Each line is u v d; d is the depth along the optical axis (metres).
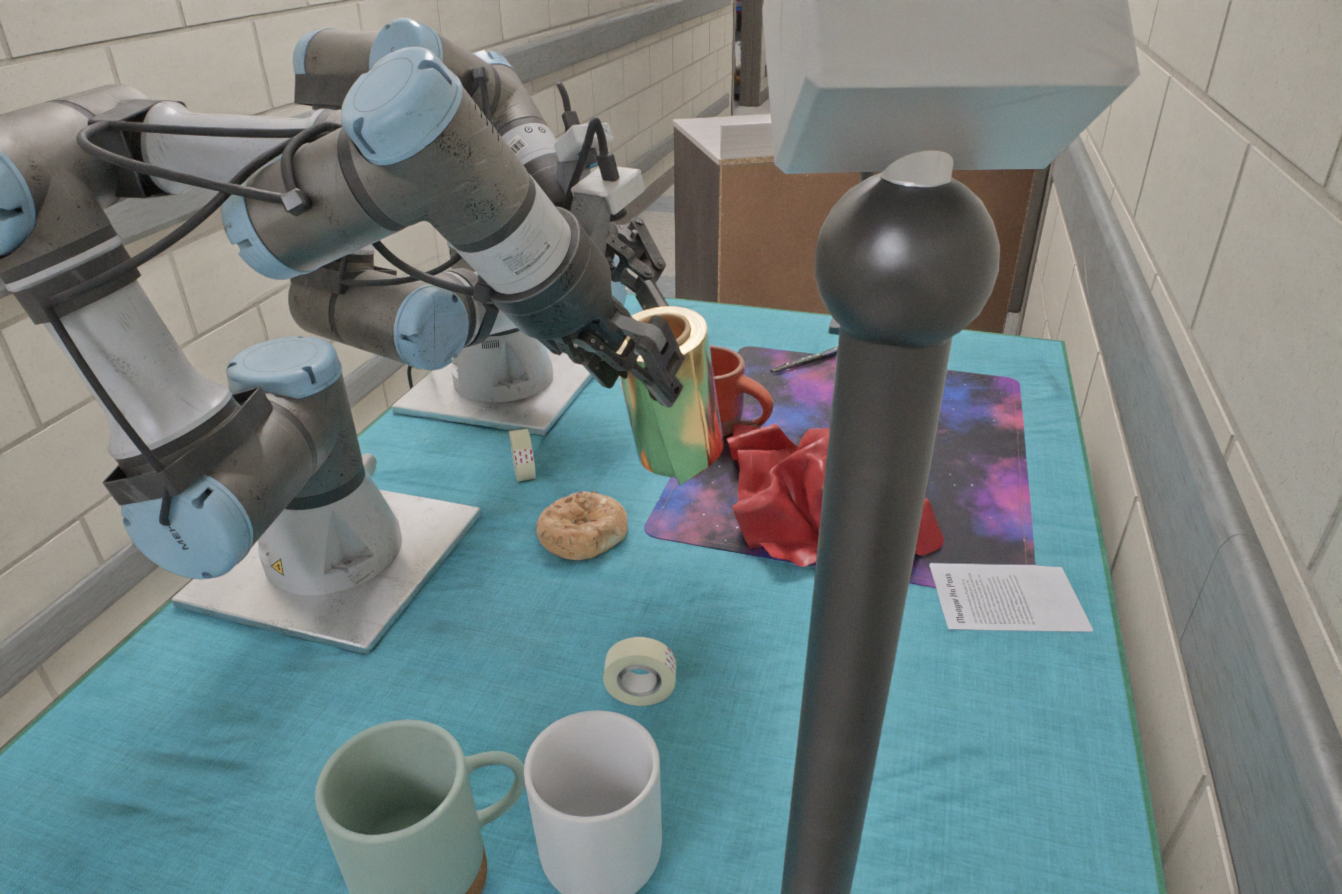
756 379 1.128
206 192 1.825
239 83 1.898
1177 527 0.756
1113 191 1.396
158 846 0.569
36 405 1.553
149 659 0.716
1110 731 0.642
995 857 0.558
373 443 1.008
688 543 0.841
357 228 0.474
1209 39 0.956
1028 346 1.207
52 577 1.633
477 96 0.731
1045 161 0.124
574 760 0.553
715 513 0.881
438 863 0.488
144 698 0.680
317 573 0.756
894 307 0.124
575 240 0.531
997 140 0.117
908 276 0.121
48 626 1.608
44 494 1.594
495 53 0.788
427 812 0.570
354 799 0.530
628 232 0.780
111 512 1.745
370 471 0.858
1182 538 0.739
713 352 1.024
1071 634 0.729
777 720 0.658
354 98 0.440
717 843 0.571
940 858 0.558
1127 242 1.223
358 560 0.774
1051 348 1.201
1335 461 0.548
